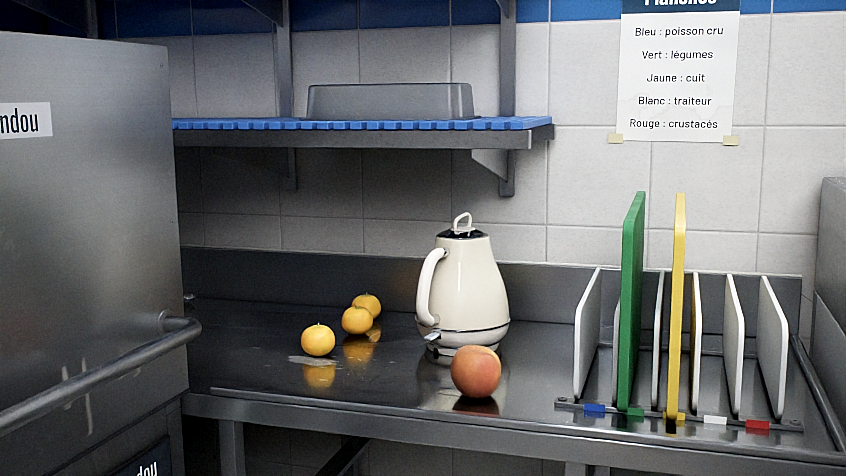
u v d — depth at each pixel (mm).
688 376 1349
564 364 1416
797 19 1459
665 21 1524
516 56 1620
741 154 1525
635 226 1166
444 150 1697
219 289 1902
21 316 951
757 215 1534
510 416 1155
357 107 1479
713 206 1555
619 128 1582
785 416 1178
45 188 979
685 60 1525
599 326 1513
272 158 1724
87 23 1875
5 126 916
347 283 1800
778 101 1490
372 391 1297
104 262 1086
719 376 1347
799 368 1381
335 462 1681
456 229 1472
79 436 1053
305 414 1241
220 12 1798
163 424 1259
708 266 1577
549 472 1747
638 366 1401
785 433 1119
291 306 1831
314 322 1698
